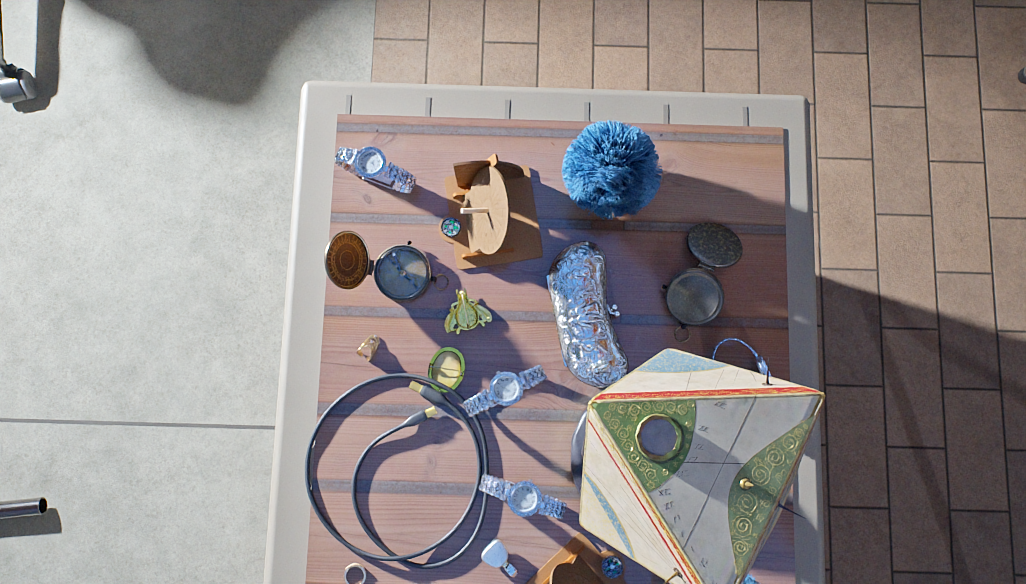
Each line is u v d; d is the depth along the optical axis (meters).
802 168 0.903
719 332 0.870
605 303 0.856
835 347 1.454
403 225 0.886
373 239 0.883
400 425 0.843
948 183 1.507
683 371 0.626
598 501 0.621
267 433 1.419
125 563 1.381
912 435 1.429
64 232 1.475
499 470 0.844
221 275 1.464
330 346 0.864
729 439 0.559
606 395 0.573
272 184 1.493
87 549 1.384
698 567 0.545
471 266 0.876
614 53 1.543
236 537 1.390
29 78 1.494
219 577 1.378
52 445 1.412
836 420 1.432
